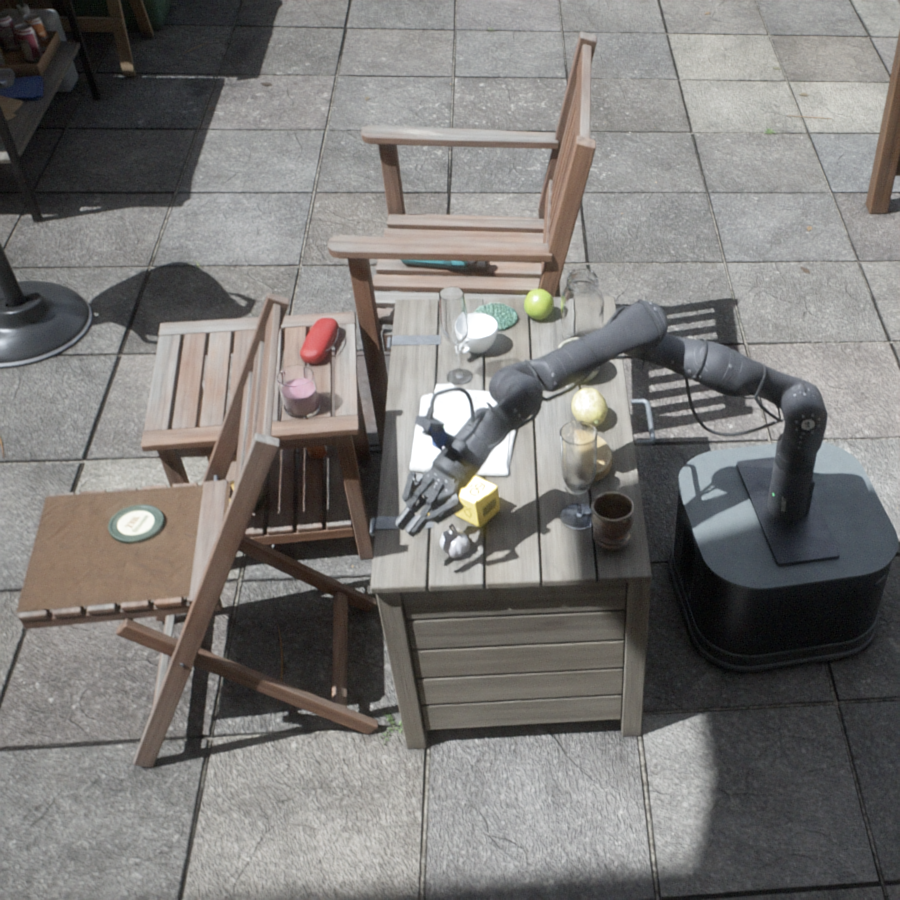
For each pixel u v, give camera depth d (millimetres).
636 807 2482
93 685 2607
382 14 5143
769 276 3911
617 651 2383
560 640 2336
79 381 3317
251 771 2483
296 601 2812
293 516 2843
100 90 4503
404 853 2375
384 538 2225
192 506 2359
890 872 2415
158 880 2300
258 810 2420
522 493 2333
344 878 2328
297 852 2361
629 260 3925
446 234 3209
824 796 2531
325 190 4107
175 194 4031
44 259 3713
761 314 3757
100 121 4339
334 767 2502
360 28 5041
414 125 4472
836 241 4091
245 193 4072
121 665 2650
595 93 4752
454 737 2574
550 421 2490
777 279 3902
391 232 3199
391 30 5040
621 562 2221
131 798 2421
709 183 4315
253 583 2842
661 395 3441
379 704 2622
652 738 2606
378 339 2916
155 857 2333
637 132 4559
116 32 4491
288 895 2296
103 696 2589
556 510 2306
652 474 3203
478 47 4977
